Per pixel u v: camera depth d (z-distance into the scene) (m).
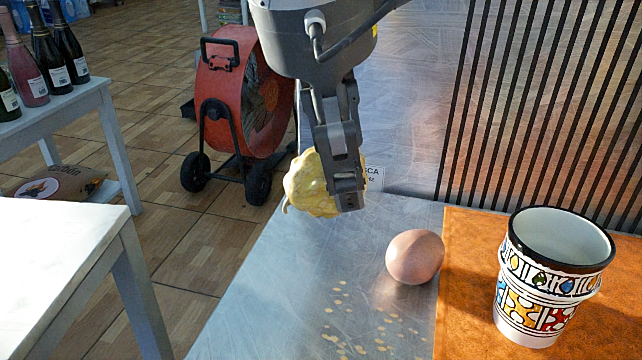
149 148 2.567
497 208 0.613
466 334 0.428
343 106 0.269
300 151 0.656
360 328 0.439
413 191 0.638
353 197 0.320
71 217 0.529
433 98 0.554
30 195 1.675
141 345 0.663
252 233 1.928
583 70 0.488
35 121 1.408
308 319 0.448
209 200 2.134
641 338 0.425
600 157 0.535
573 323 0.439
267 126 2.466
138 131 2.749
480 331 0.431
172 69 3.719
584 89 0.498
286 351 0.417
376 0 0.254
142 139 2.660
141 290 0.598
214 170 2.365
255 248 0.537
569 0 0.456
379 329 0.438
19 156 2.483
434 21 0.504
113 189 1.931
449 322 0.440
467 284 0.483
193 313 1.560
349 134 0.251
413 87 0.554
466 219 0.579
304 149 0.652
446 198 0.628
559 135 0.534
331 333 0.434
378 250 0.535
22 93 1.434
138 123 2.844
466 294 0.471
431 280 0.494
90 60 3.910
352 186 0.286
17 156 2.483
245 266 0.511
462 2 0.486
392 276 0.499
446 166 0.601
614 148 0.524
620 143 0.519
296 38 0.241
